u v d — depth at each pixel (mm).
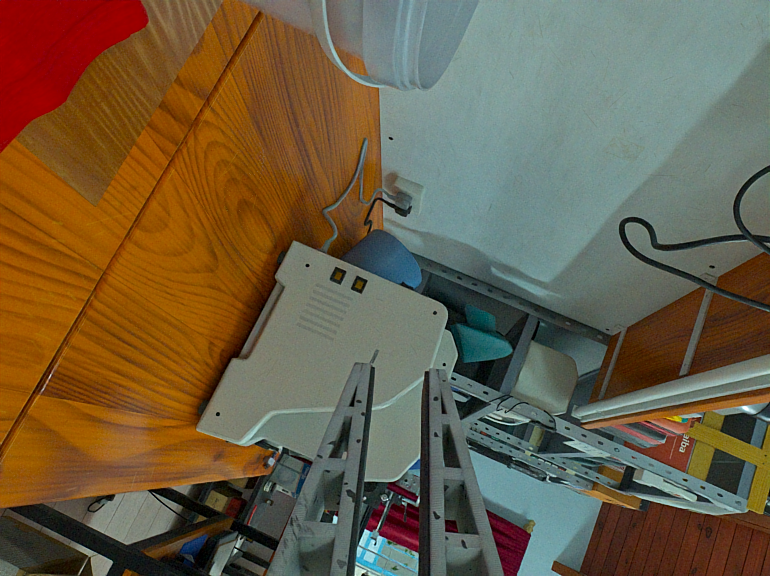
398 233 1744
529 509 4414
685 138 878
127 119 456
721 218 1021
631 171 1005
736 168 891
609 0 715
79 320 507
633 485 2494
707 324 1165
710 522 3764
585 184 1099
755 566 3453
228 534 2424
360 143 1132
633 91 835
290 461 3977
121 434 667
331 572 104
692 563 3733
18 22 322
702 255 1156
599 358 2113
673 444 1744
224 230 707
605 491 2896
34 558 1705
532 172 1137
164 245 588
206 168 605
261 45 610
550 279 1583
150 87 466
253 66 612
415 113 1119
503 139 1077
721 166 901
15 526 1881
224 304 803
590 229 1246
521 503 4424
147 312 610
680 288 1320
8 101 343
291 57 690
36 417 501
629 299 1488
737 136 831
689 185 975
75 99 397
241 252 786
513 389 1822
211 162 610
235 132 633
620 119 899
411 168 1331
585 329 1819
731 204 974
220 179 644
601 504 4428
